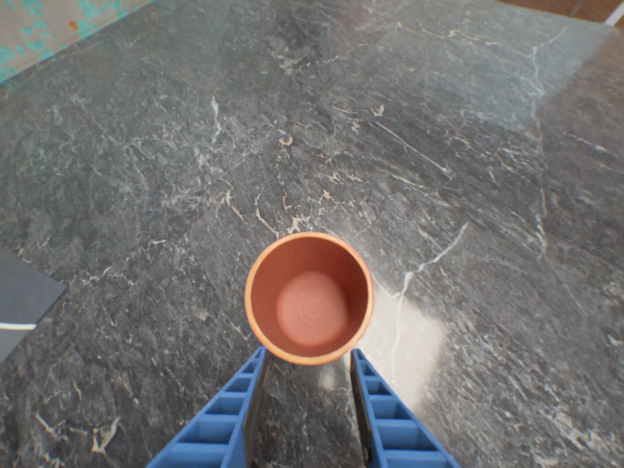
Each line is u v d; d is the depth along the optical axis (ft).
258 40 1.524
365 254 0.854
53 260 0.914
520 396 0.651
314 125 1.157
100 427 0.674
